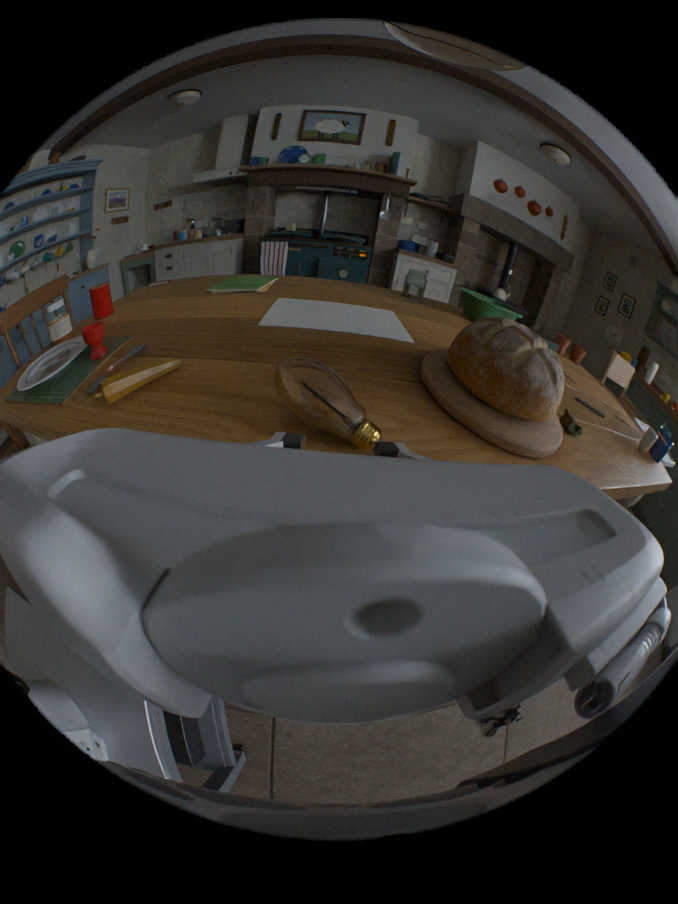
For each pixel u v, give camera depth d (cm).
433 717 40.7
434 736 34.1
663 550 55.6
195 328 40.8
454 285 219.3
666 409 76.5
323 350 38.1
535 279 217.4
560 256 165.1
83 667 9.6
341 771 24.1
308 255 190.0
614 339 165.8
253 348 36.2
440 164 154.0
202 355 33.4
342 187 160.6
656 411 90.0
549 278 192.4
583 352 72.8
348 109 97.3
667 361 86.3
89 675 9.3
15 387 21.6
